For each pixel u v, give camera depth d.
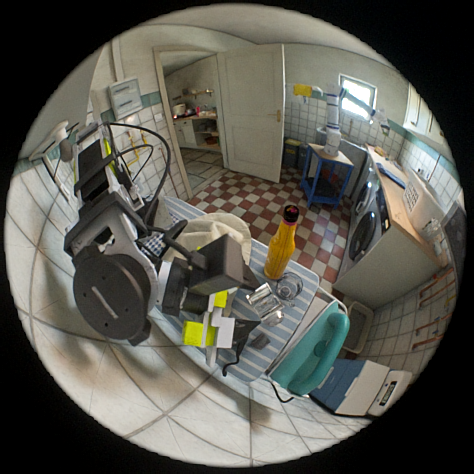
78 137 0.123
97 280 0.062
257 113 1.413
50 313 0.056
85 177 0.121
